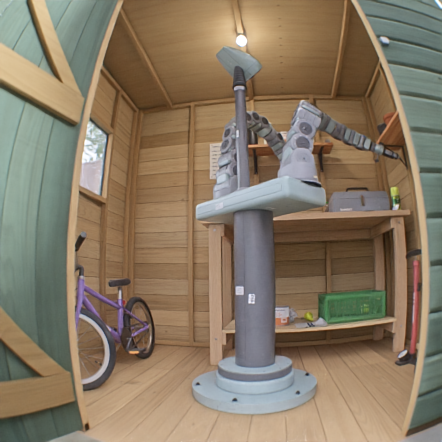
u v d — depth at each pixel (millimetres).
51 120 707
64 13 674
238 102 1386
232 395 1057
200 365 1667
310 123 1227
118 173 2328
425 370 568
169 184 2474
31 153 645
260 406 951
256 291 1208
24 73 565
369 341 1917
